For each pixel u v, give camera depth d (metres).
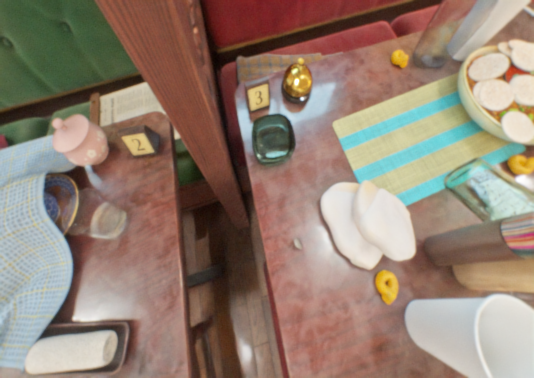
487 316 0.255
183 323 0.336
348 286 0.347
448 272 0.349
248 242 1.002
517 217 0.233
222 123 0.831
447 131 0.440
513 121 0.370
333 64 0.520
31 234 0.335
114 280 0.362
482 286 0.310
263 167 0.428
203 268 0.968
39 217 0.334
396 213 0.326
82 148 0.389
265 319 0.889
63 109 0.789
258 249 0.990
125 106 0.757
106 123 0.733
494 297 0.215
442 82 0.486
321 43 0.856
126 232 0.390
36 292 0.350
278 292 0.347
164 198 0.411
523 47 0.396
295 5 0.769
